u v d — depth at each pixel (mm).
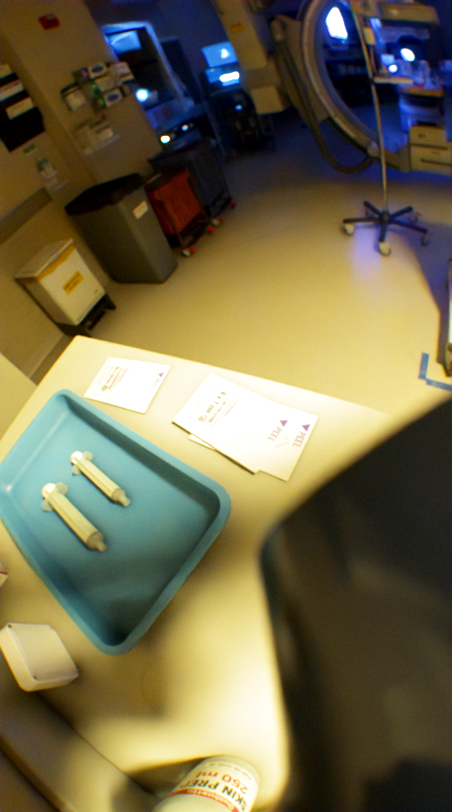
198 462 341
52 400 439
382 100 3717
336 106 1701
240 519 291
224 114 4154
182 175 1946
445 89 1539
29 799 98
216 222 2401
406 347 1258
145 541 309
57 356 2235
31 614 305
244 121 3051
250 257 2031
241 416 343
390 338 1315
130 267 2208
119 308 2259
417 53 2715
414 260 1502
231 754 166
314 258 1802
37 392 525
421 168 1759
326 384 1328
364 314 1443
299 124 3781
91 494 364
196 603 261
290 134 3525
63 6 1007
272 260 1931
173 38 2629
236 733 178
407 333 1291
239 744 171
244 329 1683
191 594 267
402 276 1475
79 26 1204
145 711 211
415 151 1659
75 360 530
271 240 2064
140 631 231
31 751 149
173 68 2913
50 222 1993
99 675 244
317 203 2164
